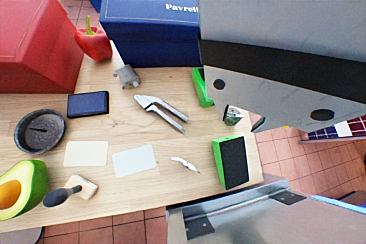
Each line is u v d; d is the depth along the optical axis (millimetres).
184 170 256
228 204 255
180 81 312
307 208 200
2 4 160
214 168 270
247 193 270
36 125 214
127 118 261
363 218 149
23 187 156
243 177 242
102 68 279
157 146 258
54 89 224
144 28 196
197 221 220
